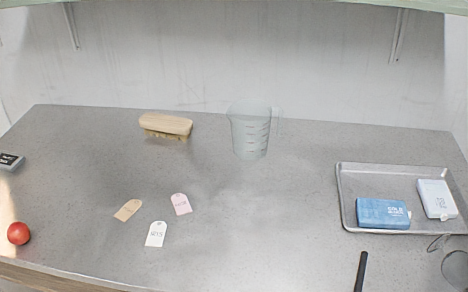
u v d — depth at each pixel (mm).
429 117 1085
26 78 1252
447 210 781
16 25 1119
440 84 1011
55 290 866
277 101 1150
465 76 977
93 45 1129
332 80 1073
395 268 701
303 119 1155
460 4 677
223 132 1108
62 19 1085
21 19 1103
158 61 1131
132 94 1223
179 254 755
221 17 1011
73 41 1113
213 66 1112
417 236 763
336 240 770
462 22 884
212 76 1134
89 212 854
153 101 1228
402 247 742
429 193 829
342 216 792
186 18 1029
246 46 1054
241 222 823
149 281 701
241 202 873
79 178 955
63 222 828
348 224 803
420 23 915
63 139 1105
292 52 1041
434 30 917
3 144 1095
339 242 765
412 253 727
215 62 1102
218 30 1037
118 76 1188
